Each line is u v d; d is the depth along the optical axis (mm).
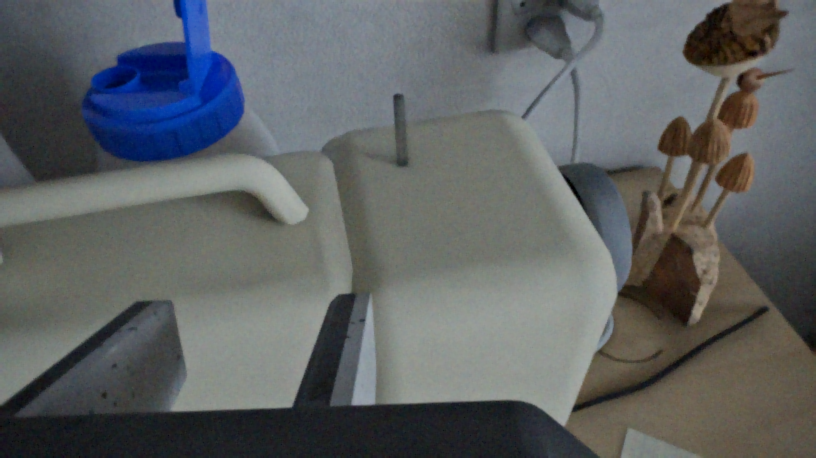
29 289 207
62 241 223
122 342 100
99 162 357
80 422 56
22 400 81
